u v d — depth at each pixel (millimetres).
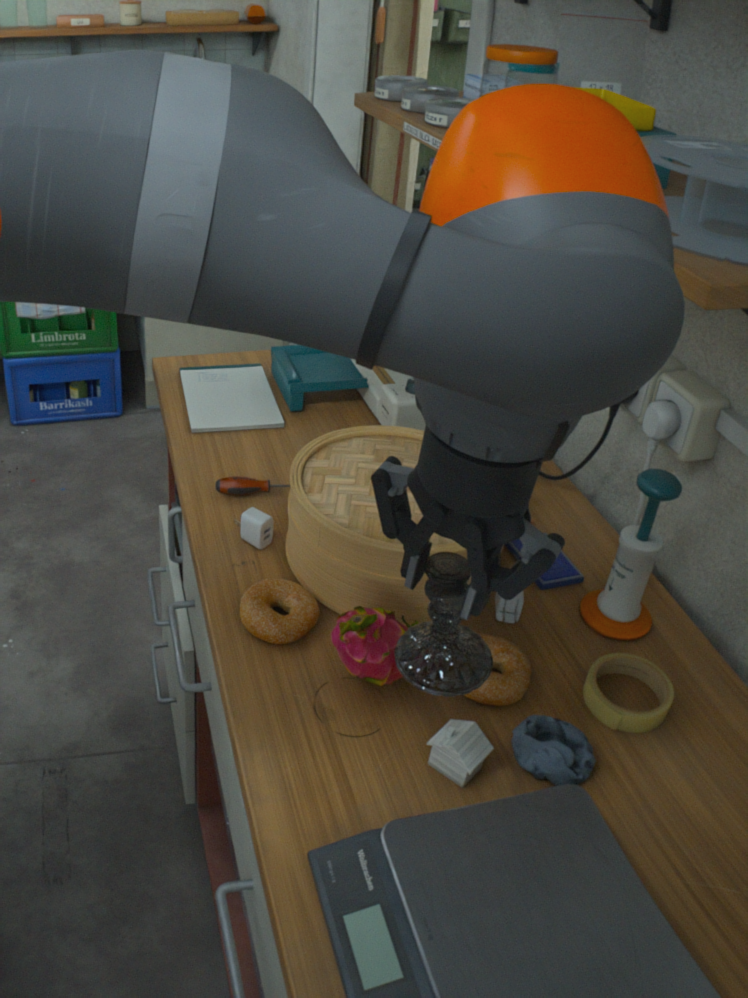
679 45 916
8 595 2167
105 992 1279
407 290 362
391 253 360
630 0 995
